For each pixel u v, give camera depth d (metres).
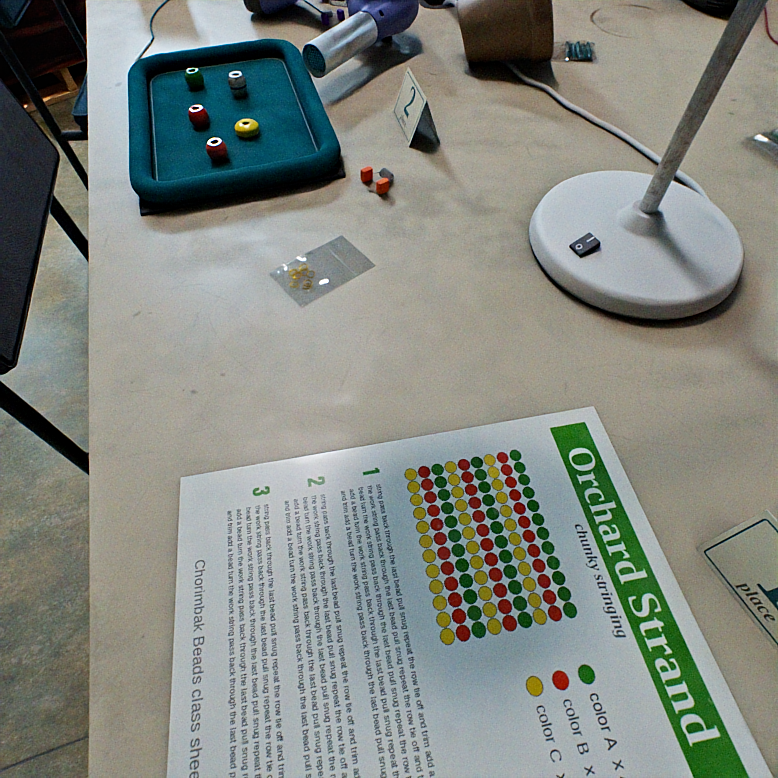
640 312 0.382
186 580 0.284
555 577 0.283
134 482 0.320
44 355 1.306
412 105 0.514
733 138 0.527
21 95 2.002
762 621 0.267
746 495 0.311
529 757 0.238
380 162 0.509
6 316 0.516
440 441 0.332
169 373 0.367
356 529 0.300
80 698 0.884
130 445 0.335
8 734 0.858
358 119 0.555
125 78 0.612
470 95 0.581
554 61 0.625
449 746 0.241
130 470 0.325
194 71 0.572
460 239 0.443
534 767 0.236
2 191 0.568
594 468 0.320
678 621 0.270
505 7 0.551
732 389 0.354
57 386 1.251
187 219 0.463
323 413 0.347
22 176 0.613
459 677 0.257
